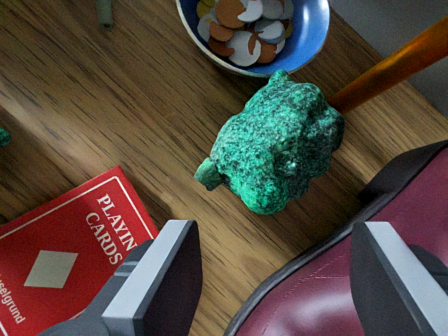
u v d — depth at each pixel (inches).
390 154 10.05
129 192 7.38
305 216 9.07
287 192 7.19
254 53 8.90
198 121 8.85
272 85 7.60
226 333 7.79
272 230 8.78
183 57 9.08
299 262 8.04
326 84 9.98
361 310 2.87
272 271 8.58
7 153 7.66
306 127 6.95
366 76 7.48
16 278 6.61
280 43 9.16
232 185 7.34
